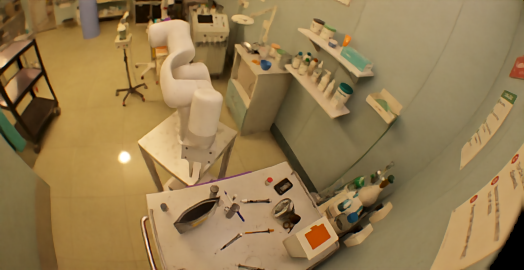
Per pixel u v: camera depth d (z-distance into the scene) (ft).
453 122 1.686
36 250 1.140
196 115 1.396
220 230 1.750
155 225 1.602
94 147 4.907
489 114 0.710
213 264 1.404
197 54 7.950
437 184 1.105
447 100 1.812
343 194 2.862
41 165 3.452
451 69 1.695
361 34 3.442
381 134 3.193
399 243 0.790
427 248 0.432
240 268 1.412
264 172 2.498
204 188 2.139
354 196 2.498
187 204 1.918
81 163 4.286
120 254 2.771
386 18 2.789
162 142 2.913
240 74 6.628
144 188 4.503
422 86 2.292
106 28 11.956
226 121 7.335
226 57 11.135
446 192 0.783
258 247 1.645
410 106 2.555
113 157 4.911
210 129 1.450
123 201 3.972
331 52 3.540
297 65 4.870
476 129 0.931
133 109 6.685
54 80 6.485
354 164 3.856
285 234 1.809
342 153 4.225
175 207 1.848
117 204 3.833
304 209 2.110
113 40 10.610
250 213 1.986
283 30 6.020
